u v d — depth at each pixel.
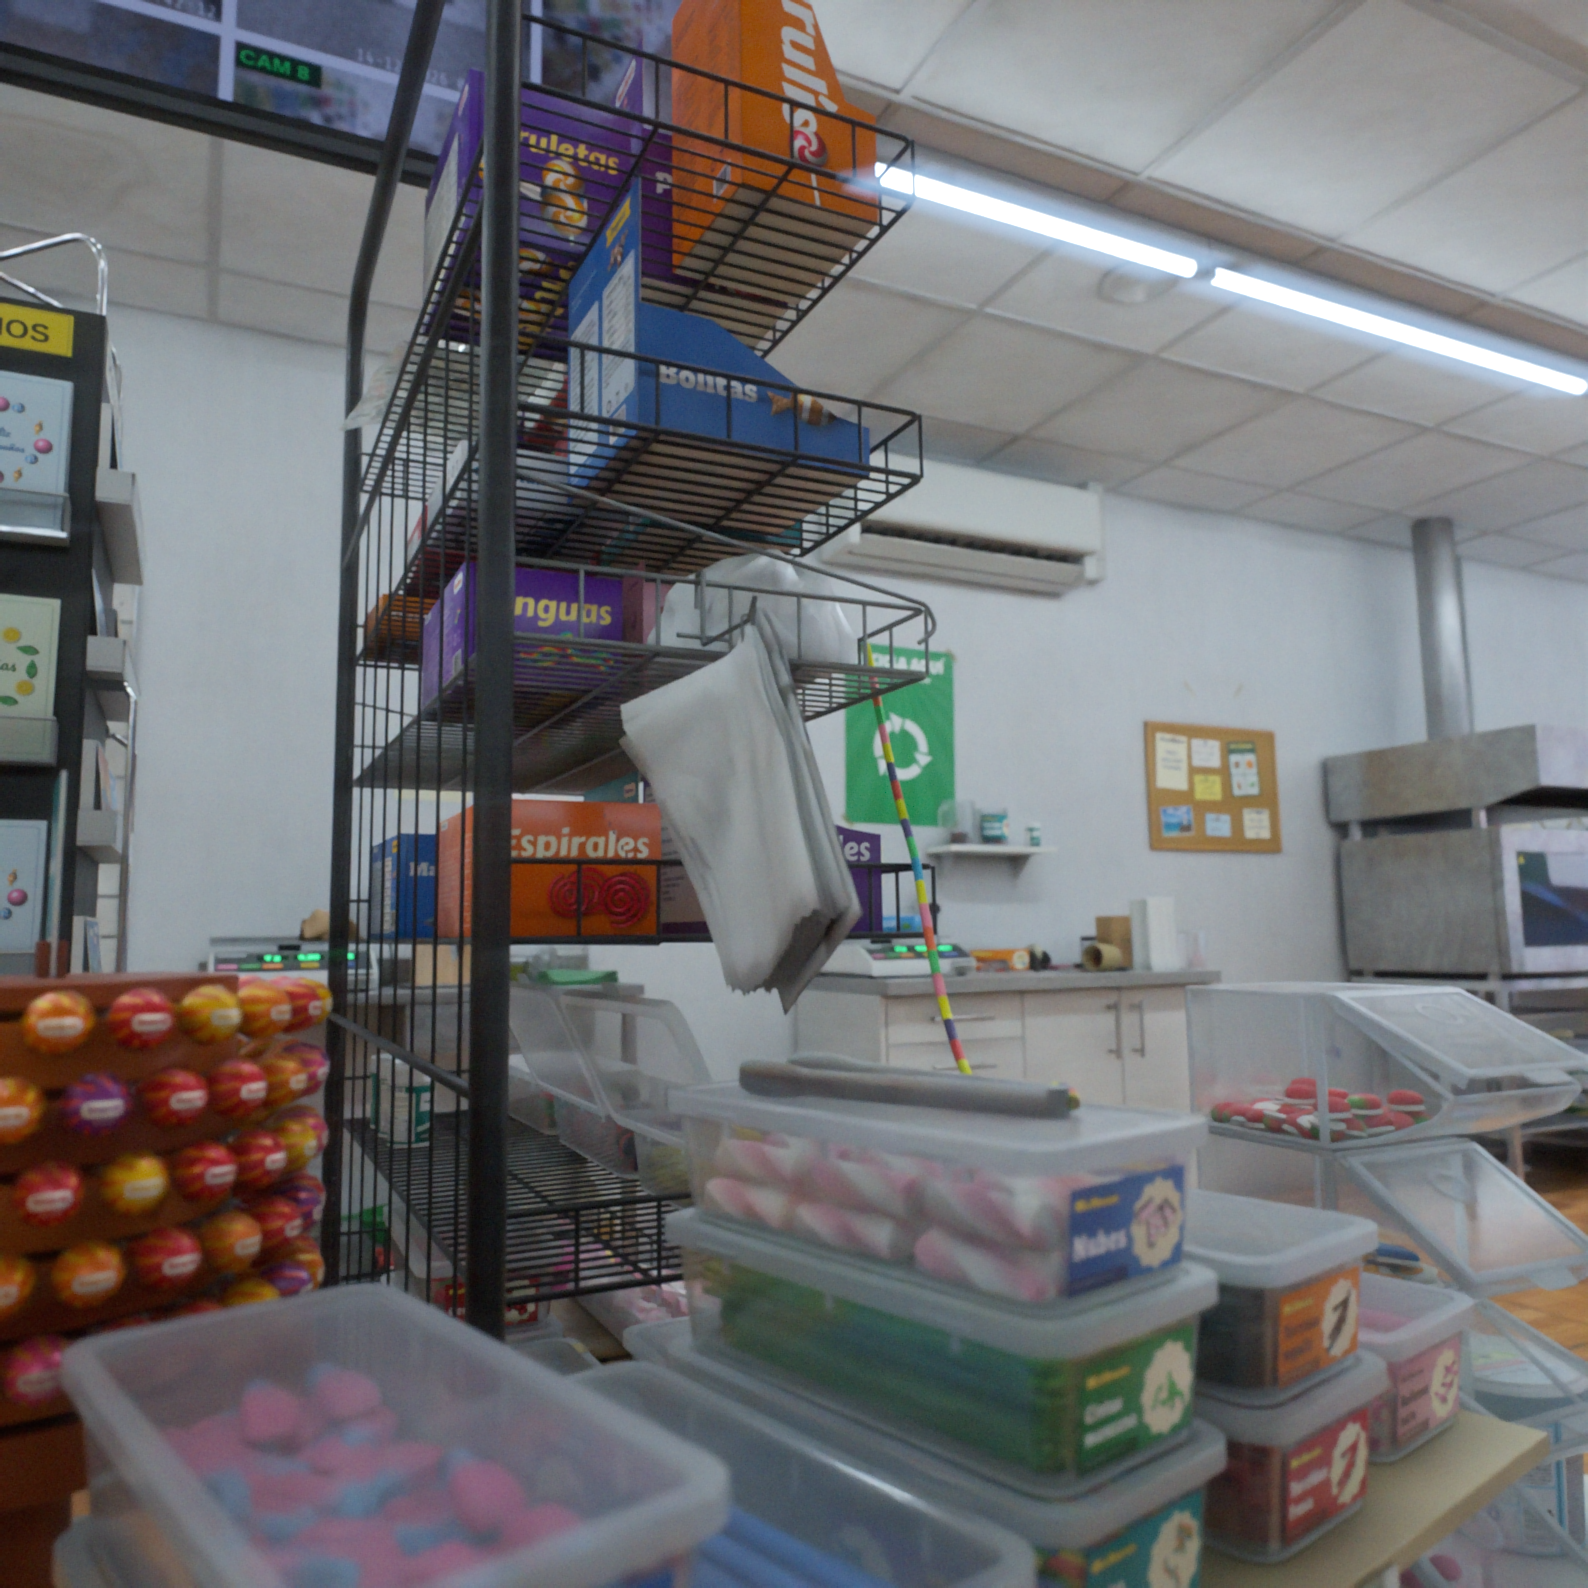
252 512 3.136
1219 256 2.833
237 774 3.050
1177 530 4.585
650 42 1.635
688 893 1.006
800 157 1.008
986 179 2.542
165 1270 0.503
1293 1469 0.557
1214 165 2.561
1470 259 2.937
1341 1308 0.602
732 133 0.999
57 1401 0.508
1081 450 4.072
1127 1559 0.483
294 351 3.228
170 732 2.994
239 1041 0.697
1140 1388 0.501
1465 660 5.257
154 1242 0.507
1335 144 2.498
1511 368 3.326
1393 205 2.705
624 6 1.623
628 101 1.177
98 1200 0.526
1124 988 3.579
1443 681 4.720
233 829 3.032
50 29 1.308
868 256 2.886
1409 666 5.089
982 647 4.120
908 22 2.147
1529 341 3.344
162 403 3.070
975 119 2.404
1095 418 3.821
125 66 1.338
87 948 1.249
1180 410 3.770
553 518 1.063
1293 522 4.827
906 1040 3.233
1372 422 3.881
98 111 2.347
